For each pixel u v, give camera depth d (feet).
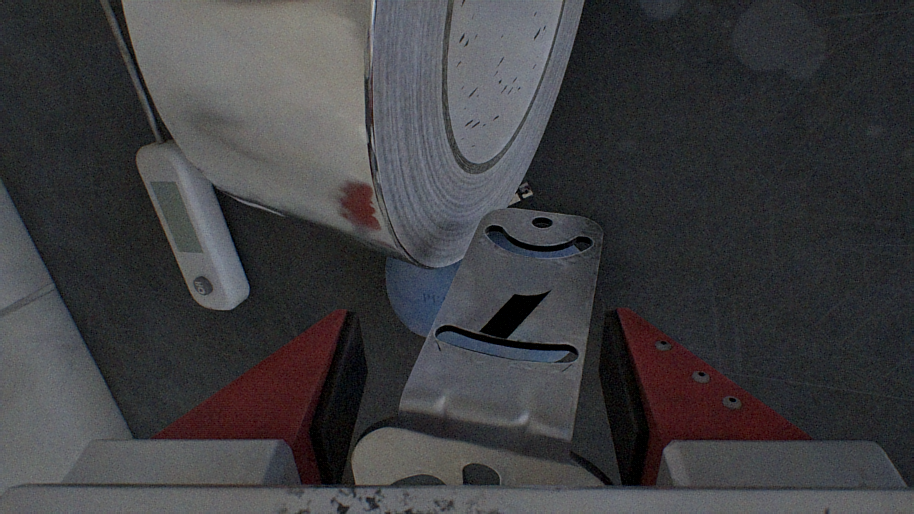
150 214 1.141
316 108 0.325
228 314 1.193
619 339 0.345
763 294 0.732
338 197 0.373
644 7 0.635
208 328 1.244
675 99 0.666
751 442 0.250
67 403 1.471
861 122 0.605
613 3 0.645
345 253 0.983
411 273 0.810
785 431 0.271
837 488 0.182
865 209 0.642
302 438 0.284
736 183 0.682
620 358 0.332
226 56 0.331
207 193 1.017
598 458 0.973
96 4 0.944
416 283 0.813
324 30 0.298
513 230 0.431
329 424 0.307
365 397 1.143
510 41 0.599
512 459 0.305
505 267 0.397
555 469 0.301
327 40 0.300
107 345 1.451
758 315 0.747
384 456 0.332
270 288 1.103
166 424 1.523
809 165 0.643
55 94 1.086
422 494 0.181
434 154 0.407
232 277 1.076
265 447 0.254
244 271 1.109
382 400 1.126
